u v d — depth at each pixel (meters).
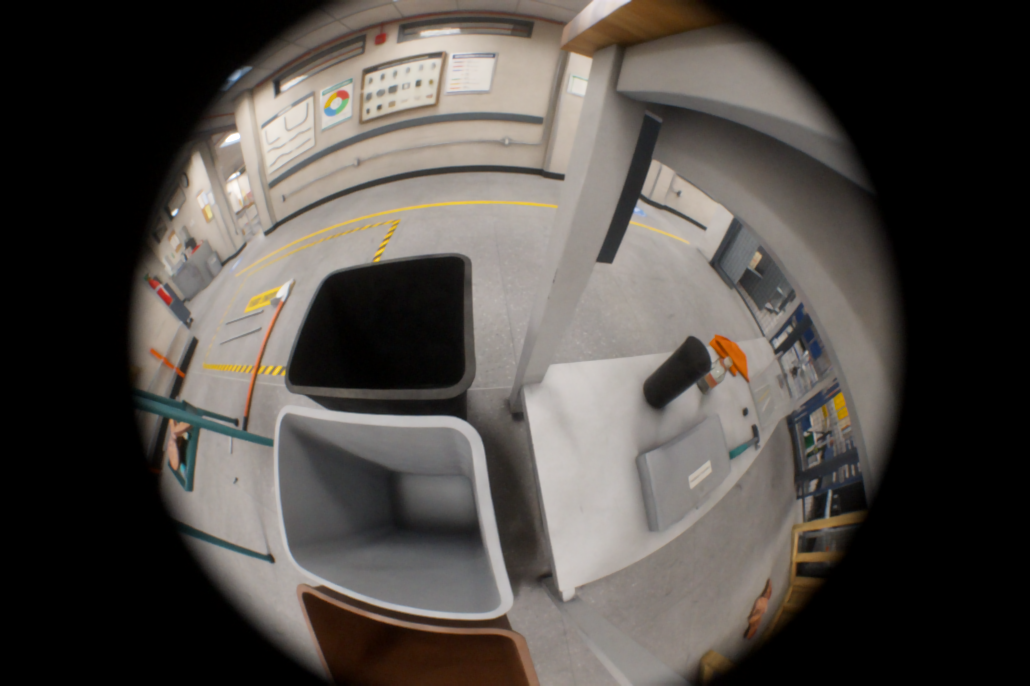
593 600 0.310
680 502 0.336
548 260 0.309
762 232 0.066
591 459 0.453
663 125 0.111
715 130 0.057
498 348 0.853
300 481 0.169
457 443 0.287
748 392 0.612
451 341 0.589
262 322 0.706
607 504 0.389
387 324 0.501
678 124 0.091
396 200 1.610
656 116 0.109
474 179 2.019
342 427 0.226
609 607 0.272
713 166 0.085
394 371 0.652
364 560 0.164
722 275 1.761
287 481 0.138
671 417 0.527
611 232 0.327
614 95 0.091
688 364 0.399
